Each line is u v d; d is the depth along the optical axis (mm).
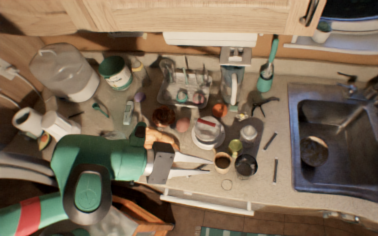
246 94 964
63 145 363
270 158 795
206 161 521
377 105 649
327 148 900
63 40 1091
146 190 1510
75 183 334
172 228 1435
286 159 785
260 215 1473
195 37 598
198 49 983
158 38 968
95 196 343
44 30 582
